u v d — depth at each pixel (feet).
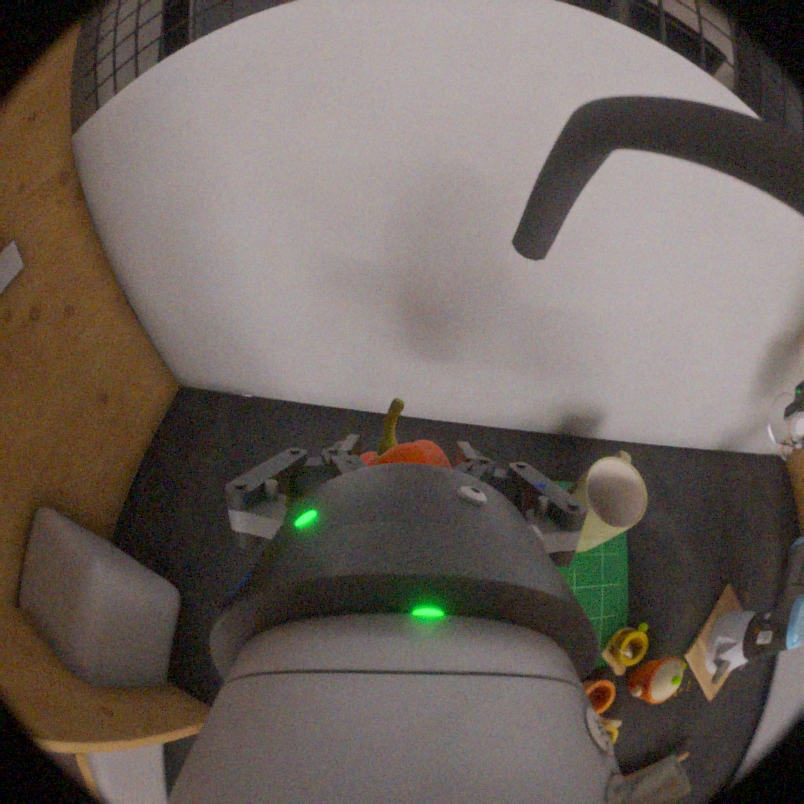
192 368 1.750
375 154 0.752
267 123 0.659
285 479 0.433
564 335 1.177
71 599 0.495
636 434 1.594
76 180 0.619
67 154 0.456
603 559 1.258
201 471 1.563
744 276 0.675
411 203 0.875
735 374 1.050
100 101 0.466
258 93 0.564
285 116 0.644
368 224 0.952
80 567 0.588
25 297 0.575
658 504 1.407
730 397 1.176
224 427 1.745
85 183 0.668
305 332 1.390
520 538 0.169
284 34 0.392
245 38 0.373
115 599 0.660
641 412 1.438
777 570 0.870
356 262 1.077
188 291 1.250
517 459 1.629
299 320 1.337
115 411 1.343
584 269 0.933
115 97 0.371
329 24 0.381
